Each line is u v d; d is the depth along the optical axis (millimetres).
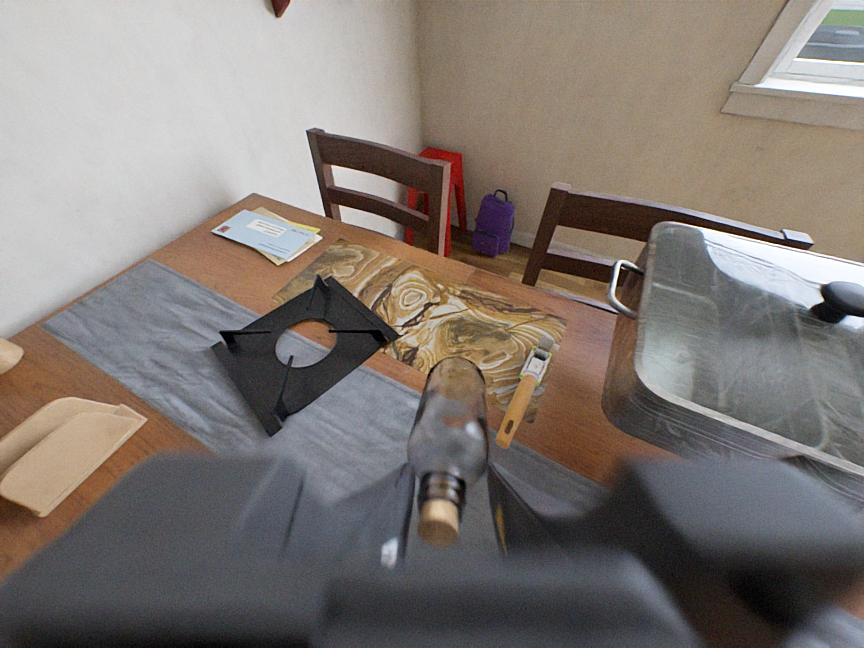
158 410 485
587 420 465
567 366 522
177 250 730
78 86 596
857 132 999
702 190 1287
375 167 771
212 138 821
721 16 964
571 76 1229
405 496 115
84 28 578
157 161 739
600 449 439
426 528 112
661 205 555
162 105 710
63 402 416
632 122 1240
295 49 928
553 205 612
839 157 1053
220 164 861
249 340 563
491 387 500
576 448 440
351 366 523
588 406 478
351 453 440
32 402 499
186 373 525
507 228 1678
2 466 384
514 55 1268
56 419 416
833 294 277
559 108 1321
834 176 1088
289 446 448
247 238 740
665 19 1019
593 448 440
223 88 802
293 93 971
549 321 580
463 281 651
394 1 1193
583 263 671
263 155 958
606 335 560
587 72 1199
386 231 1738
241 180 927
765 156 1132
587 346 546
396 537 101
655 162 1295
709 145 1181
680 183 1306
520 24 1194
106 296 640
